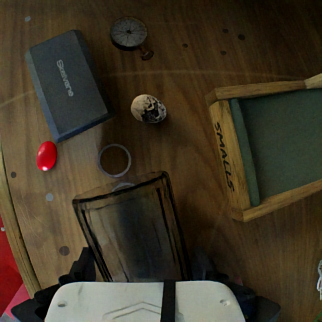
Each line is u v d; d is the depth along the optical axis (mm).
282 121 263
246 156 238
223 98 240
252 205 241
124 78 256
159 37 266
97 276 241
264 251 282
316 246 302
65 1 244
